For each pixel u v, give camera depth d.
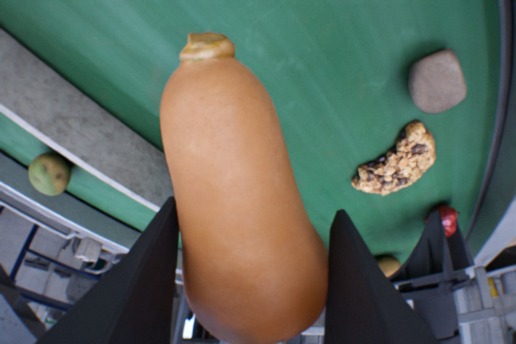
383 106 0.145
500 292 1.742
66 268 1.516
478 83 0.111
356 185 0.206
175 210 0.076
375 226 0.304
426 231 0.232
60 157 0.231
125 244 0.401
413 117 0.147
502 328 1.527
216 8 0.106
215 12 0.108
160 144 0.204
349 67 0.126
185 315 2.192
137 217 0.373
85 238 0.445
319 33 0.112
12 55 0.105
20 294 1.079
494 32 0.082
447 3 0.080
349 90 0.140
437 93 0.102
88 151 0.146
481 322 1.752
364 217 0.282
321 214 0.283
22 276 2.161
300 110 0.159
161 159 0.203
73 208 0.338
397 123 0.155
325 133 0.174
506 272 1.588
